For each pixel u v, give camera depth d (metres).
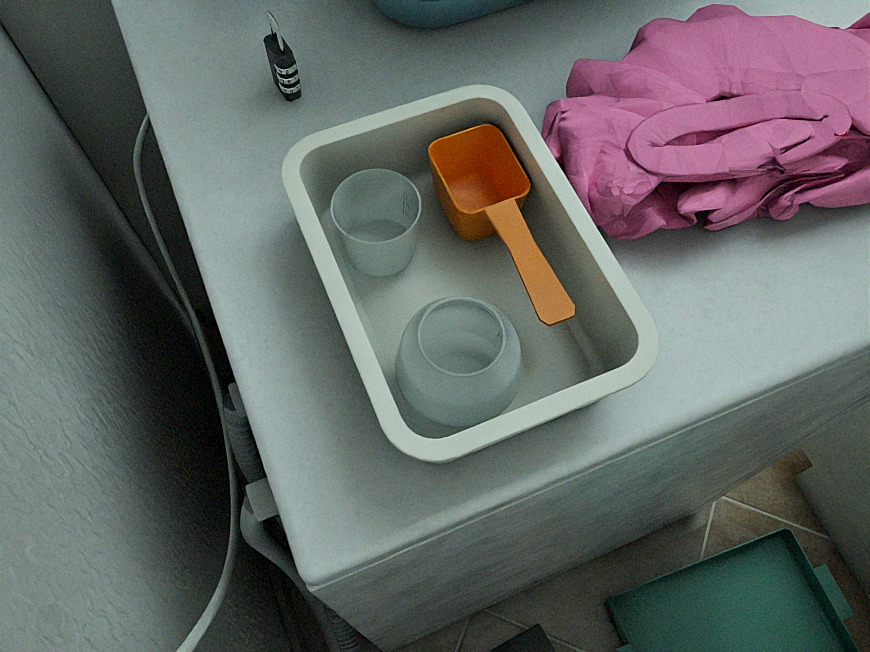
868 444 1.059
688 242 0.477
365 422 0.422
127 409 0.672
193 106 0.522
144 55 0.542
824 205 0.472
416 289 0.456
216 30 0.554
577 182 0.449
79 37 0.787
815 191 0.458
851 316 0.455
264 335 0.445
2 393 0.419
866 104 0.454
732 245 0.477
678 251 0.474
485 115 0.462
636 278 0.465
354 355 0.375
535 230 0.463
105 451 0.563
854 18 0.566
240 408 0.574
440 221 0.477
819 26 0.481
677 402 0.430
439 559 0.498
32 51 0.779
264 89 0.529
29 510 0.398
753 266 0.470
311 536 0.395
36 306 0.531
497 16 0.563
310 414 0.424
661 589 1.191
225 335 0.447
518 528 0.523
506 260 0.465
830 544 1.228
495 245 0.470
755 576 1.202
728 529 1.236
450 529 0.421
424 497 0.404
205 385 1.205
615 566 1.209
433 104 0.447
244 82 0.532
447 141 0.457
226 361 1.358
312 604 0.863
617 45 0.552
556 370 0.433
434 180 0.465
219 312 0.453
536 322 0.447
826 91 0.458
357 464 0.412
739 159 0.442
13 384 0.439
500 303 0.452
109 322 0.726
